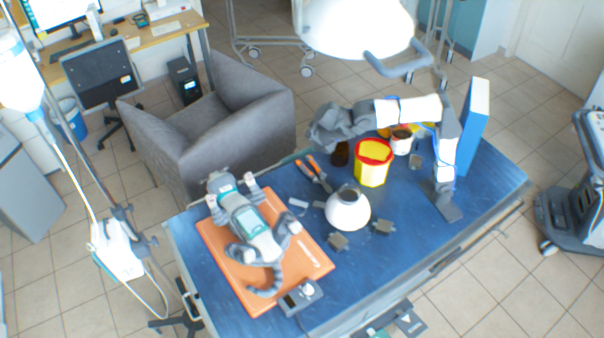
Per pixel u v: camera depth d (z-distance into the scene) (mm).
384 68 493
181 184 1643
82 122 2669
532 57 3245
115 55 2062
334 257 1165
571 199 1938
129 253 1097
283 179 1392
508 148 2524
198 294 1159
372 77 3143
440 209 1261
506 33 3293
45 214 2078
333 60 3342
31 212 1966
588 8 2535
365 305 1107
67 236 2107
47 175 2465
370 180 1330
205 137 1623
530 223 2074
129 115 1757
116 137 2733
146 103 3013
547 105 2872
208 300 1071
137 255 1156
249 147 1806
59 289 1854
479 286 1826
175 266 1977
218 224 1125
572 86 2973
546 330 1614
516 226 2068
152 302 1825
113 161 2553
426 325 1567
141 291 1868
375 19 505
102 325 1723
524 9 3005
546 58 3107
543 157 2453
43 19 2127
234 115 1728
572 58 2870
